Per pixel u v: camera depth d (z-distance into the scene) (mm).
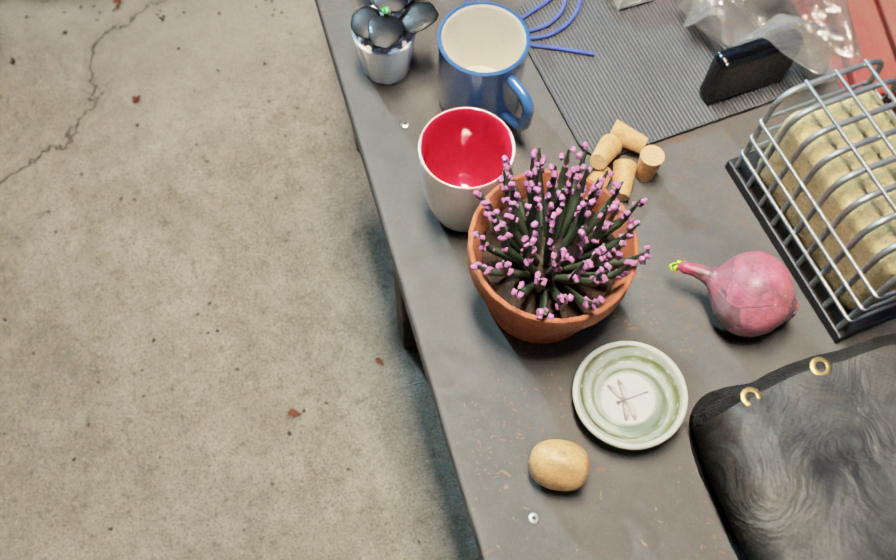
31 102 1555
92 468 1293
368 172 837
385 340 1384
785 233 804
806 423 694
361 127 856
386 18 810
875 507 666
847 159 728
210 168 1507
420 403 1343
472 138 777
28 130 1531
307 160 1518
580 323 675
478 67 881
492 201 717
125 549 1247
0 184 1486
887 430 695
